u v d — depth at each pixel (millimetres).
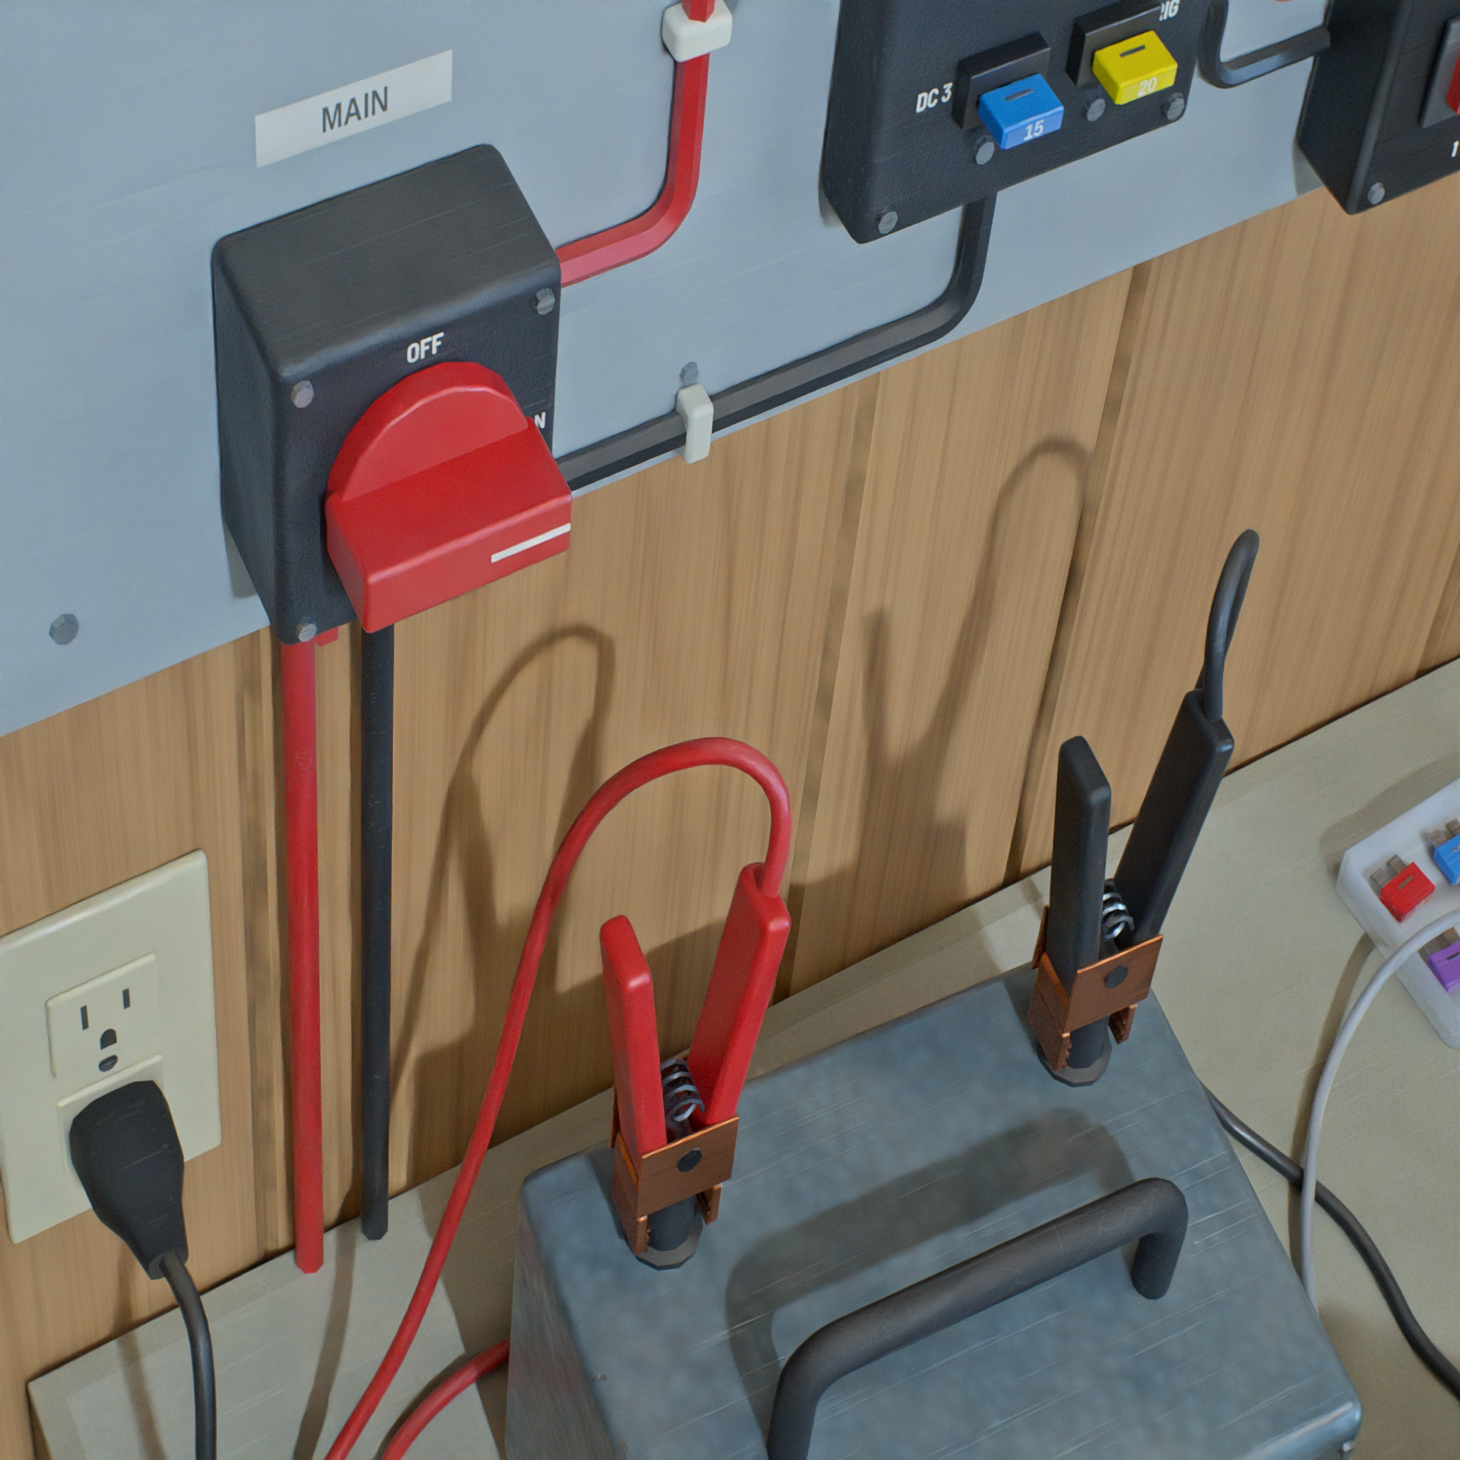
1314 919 1085
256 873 853
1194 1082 877
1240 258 928
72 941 814
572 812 913
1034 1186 851
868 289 802
